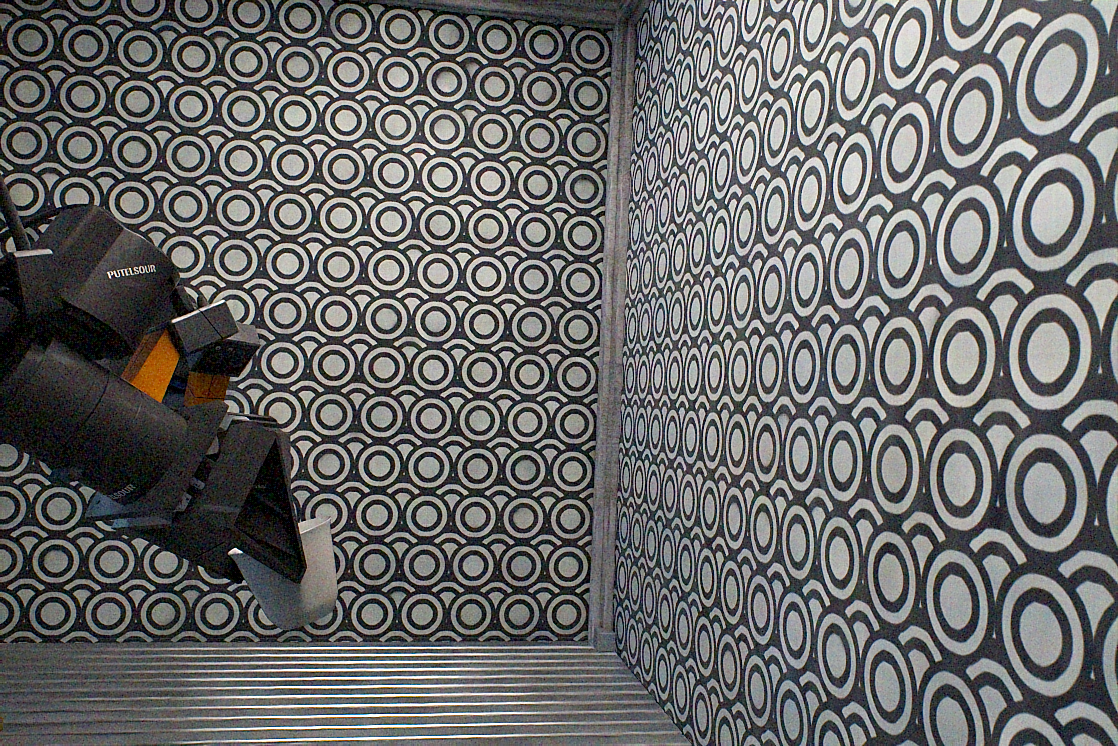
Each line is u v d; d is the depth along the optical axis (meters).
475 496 1.328
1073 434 0.439
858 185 0.660
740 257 0.887
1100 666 0.415
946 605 0.532
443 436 1.322
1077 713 0.428
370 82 1.315
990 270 0.507
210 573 1.263
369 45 1.316
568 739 0.957
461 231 1.333
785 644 0.746
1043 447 0.459
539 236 1.352
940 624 0.537
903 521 0.581
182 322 0.559
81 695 1.028
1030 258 0.475
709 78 1.006
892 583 0.591
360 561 1.298
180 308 0.573
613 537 1.331
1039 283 0.467
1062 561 0.442
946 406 0.542
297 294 1.291
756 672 0.801
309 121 1.299
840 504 0.665
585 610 1.351
